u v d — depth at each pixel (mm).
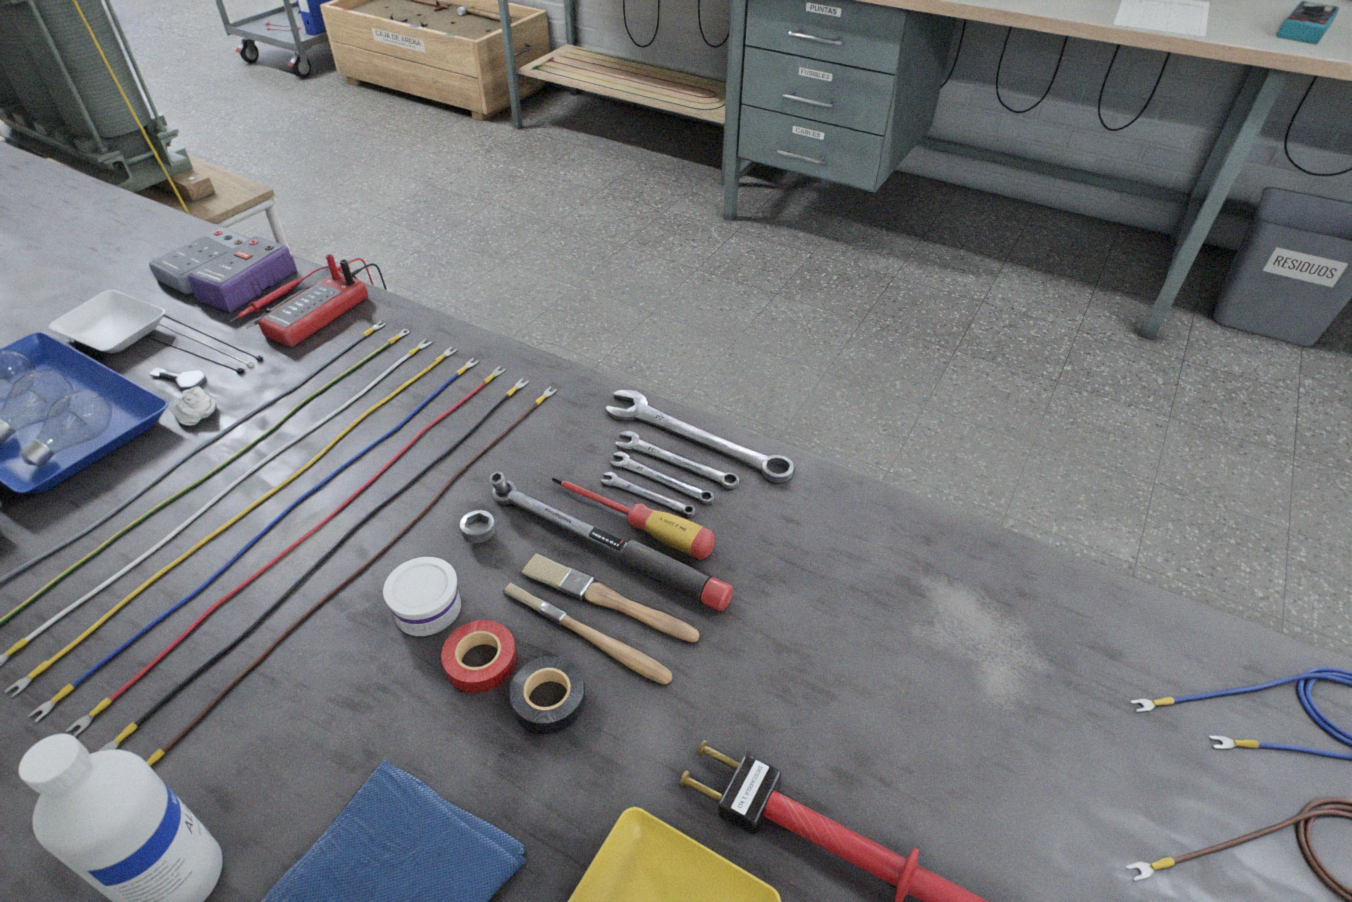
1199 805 716
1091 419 2350
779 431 2304
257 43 4437
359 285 1227
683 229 3093
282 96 3940
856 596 868
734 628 838
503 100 3780
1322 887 671
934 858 682
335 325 1202
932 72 2901
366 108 3854
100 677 795
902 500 966
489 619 844
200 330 1190
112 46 1731
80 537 917
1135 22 2175
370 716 767
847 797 717
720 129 3728
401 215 3149
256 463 1000
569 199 3251
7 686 788
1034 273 2893
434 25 3809
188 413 1037
